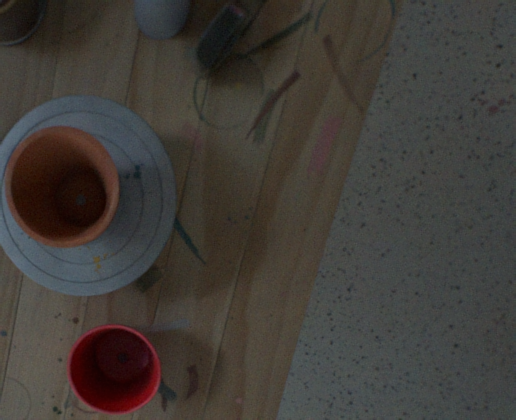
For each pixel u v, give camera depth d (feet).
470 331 4.494
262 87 2.057
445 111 4.274
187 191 2.139
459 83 4.239
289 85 2.046
